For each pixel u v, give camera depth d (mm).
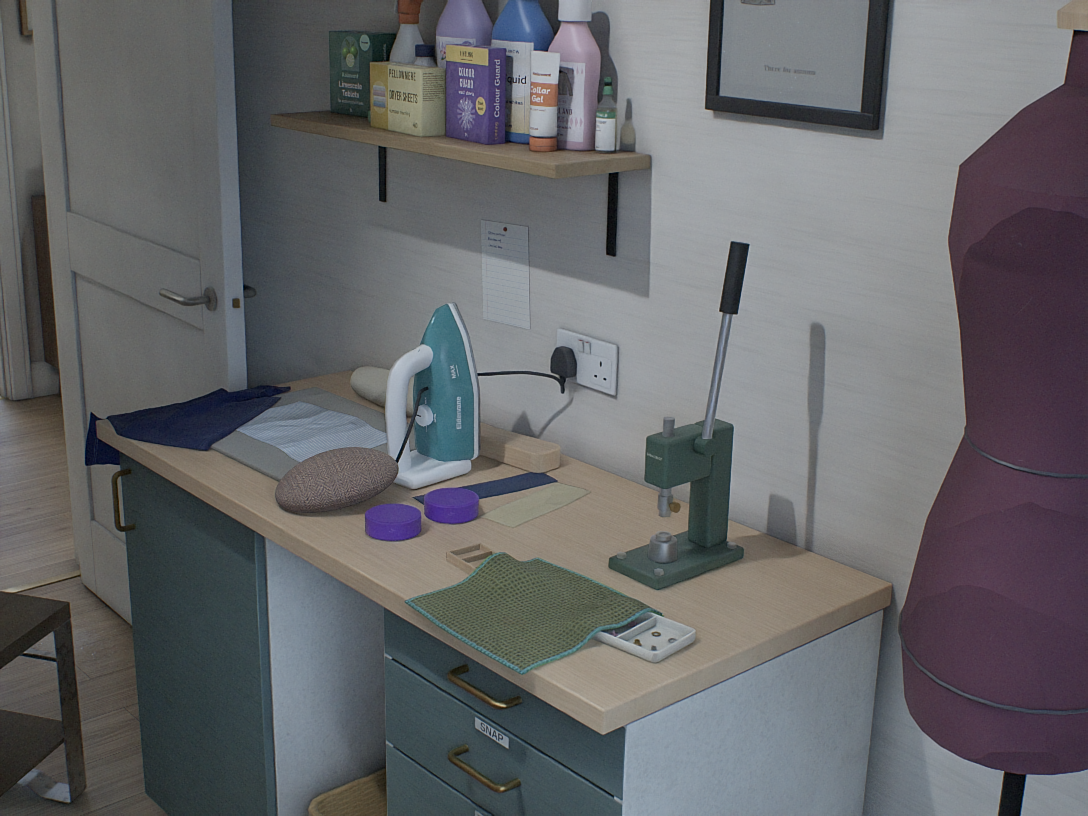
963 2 1761
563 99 2222
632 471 2379
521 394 2565
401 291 2789
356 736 2562
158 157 3155
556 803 1823
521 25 2251
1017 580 1302
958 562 1347
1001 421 1311
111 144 3344
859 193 1932
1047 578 1294
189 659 2599
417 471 2334
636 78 2208
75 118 3489
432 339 2320
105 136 3364
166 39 3025
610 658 1776
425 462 2370
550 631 1831
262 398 2734
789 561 2074
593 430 2435
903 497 1969
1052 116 1257
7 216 5421
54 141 3593
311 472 2200
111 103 3304
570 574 2004
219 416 2626
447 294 2678
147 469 2586
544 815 1848
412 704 2042
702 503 2054
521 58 2260
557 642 1803
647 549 2060
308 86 2907
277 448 2472
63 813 2945
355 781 2541
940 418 1900
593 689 1700
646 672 1743
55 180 3633
